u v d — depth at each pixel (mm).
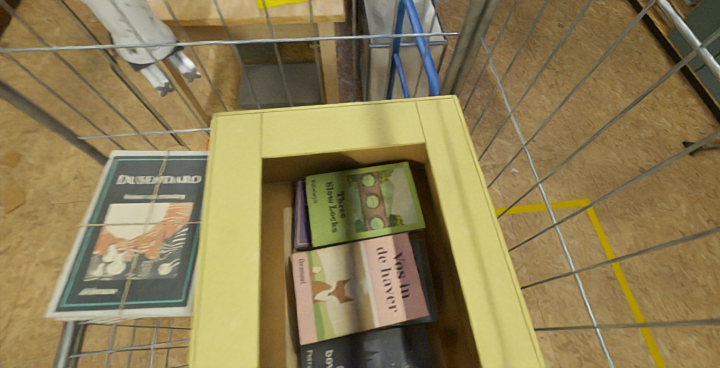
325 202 635
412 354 551
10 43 2073
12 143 1753
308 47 1904
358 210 632
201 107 1541
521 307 403
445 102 546
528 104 2129
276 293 608
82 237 528
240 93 1671
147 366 1333
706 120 2170
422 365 544
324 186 651
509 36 2427
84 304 484
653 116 2154
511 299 406
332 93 1500
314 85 1729
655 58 2423
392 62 1241
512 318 396
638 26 2587
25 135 1780
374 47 1532
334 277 571
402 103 539
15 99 524
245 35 1188
